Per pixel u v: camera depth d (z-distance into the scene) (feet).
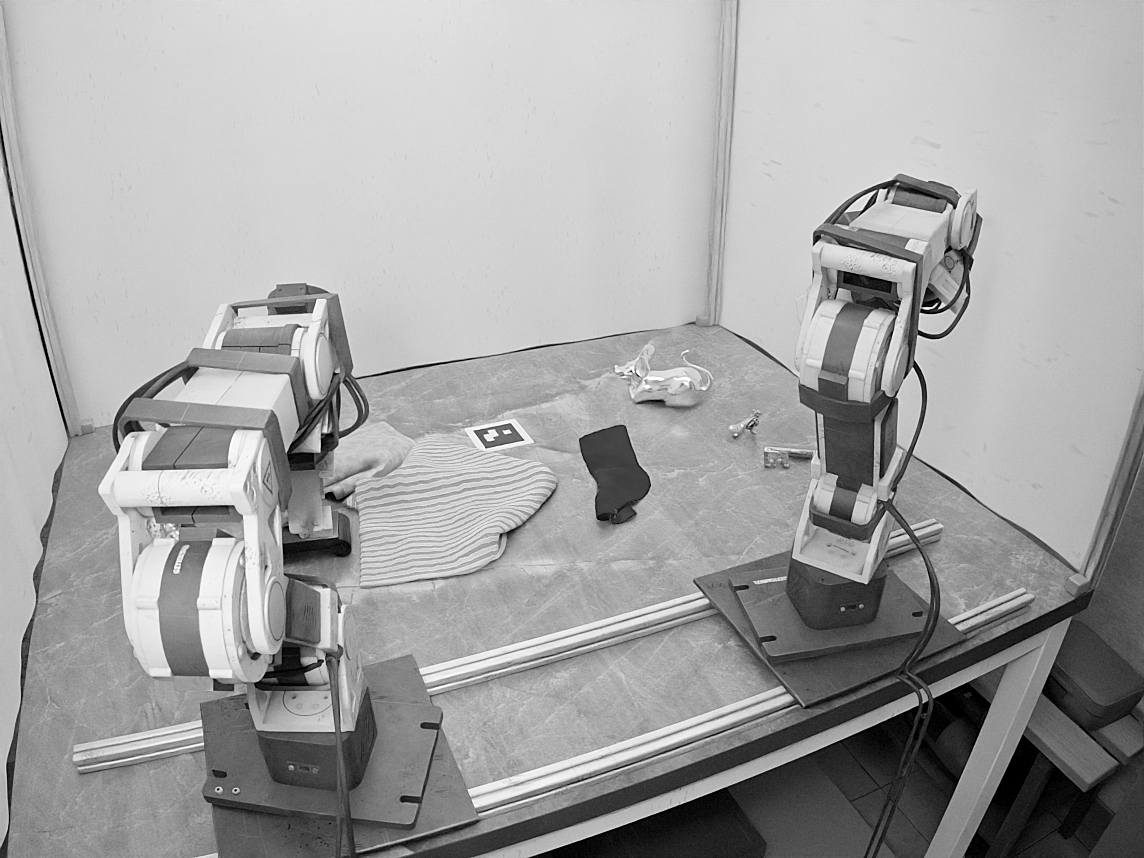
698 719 2.409
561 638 2.734
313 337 1.845
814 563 2.650
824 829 4.562
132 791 2.169
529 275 4.766
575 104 4.405
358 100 3.980
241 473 1.338
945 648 2.615
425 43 3.979
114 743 2.245
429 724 2.337
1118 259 2.679
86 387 4.005
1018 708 3.220
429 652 2.751
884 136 3.636
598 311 5.018
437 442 3.820
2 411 3.019
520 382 4.553
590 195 4.668
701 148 4.821
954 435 3.627
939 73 3.262
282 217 4.065
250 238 4.061
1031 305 3.082
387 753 2.226
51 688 2.496
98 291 3.848
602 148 4.574
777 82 4.297
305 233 4.142
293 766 2.062
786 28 4.118
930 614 2.303
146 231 3.832
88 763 2.205
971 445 3.546
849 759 5.936
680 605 2.881
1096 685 4.175
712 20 4.491
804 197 4.298
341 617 2.021
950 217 2.346
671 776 2.337
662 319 5.198
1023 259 3.088
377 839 2.007
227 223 3.996
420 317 4.629
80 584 2.988
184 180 3.807
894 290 2.058
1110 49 2.475
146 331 4.044
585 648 2.741
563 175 4.569
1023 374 3.179
